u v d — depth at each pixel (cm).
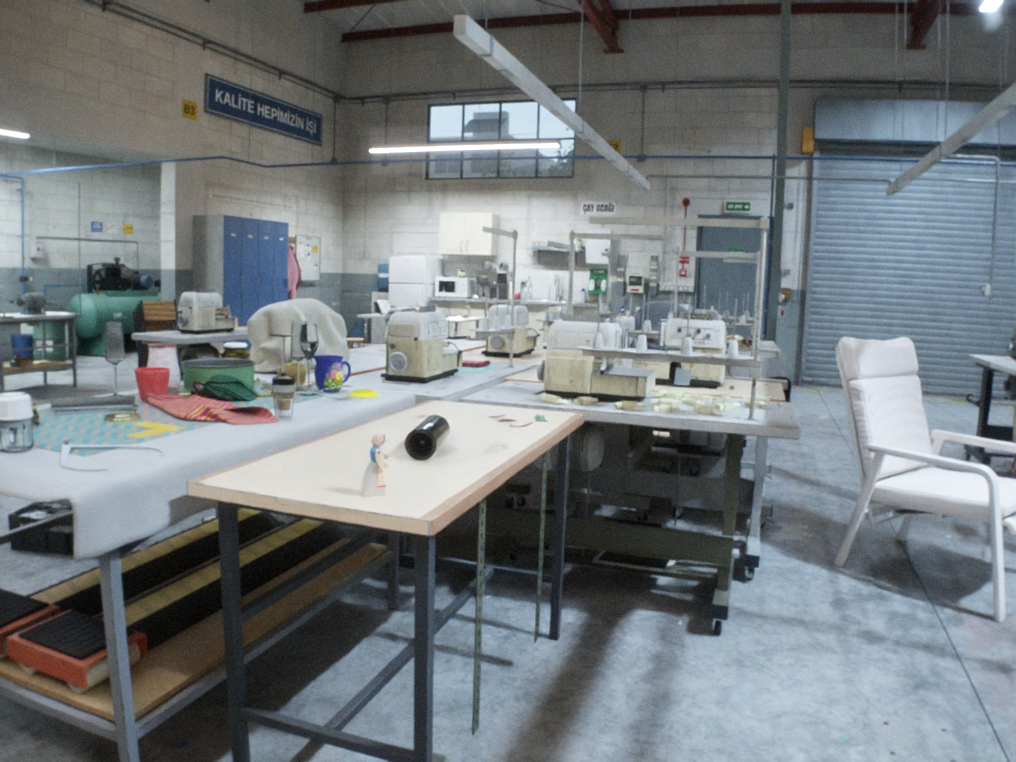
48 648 159.5
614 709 206.1
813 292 905.9
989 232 832.1
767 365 403.6
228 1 827.3
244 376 254.1
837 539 353.3
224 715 194.3
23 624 170.2
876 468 301.6
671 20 927.9
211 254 808.3
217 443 173.3
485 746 187.3
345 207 1108.2
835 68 870.4
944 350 861.7
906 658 233.8
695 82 919.3
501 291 1042.9
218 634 191.0
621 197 975.5
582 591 288.6
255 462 167.2
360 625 253.2
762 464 314.8
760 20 892.4
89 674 157.0
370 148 935.2
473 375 331.0
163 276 799.9
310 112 1004.0
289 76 954.7
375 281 1105.5
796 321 921.8
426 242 1072.2
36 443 165.5
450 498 145.7
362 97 1069.5
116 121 696.1
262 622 199.6
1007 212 823.5
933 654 235.8
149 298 1064.7
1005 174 819.5
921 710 202.1
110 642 143.6
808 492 436.9
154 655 177.5
